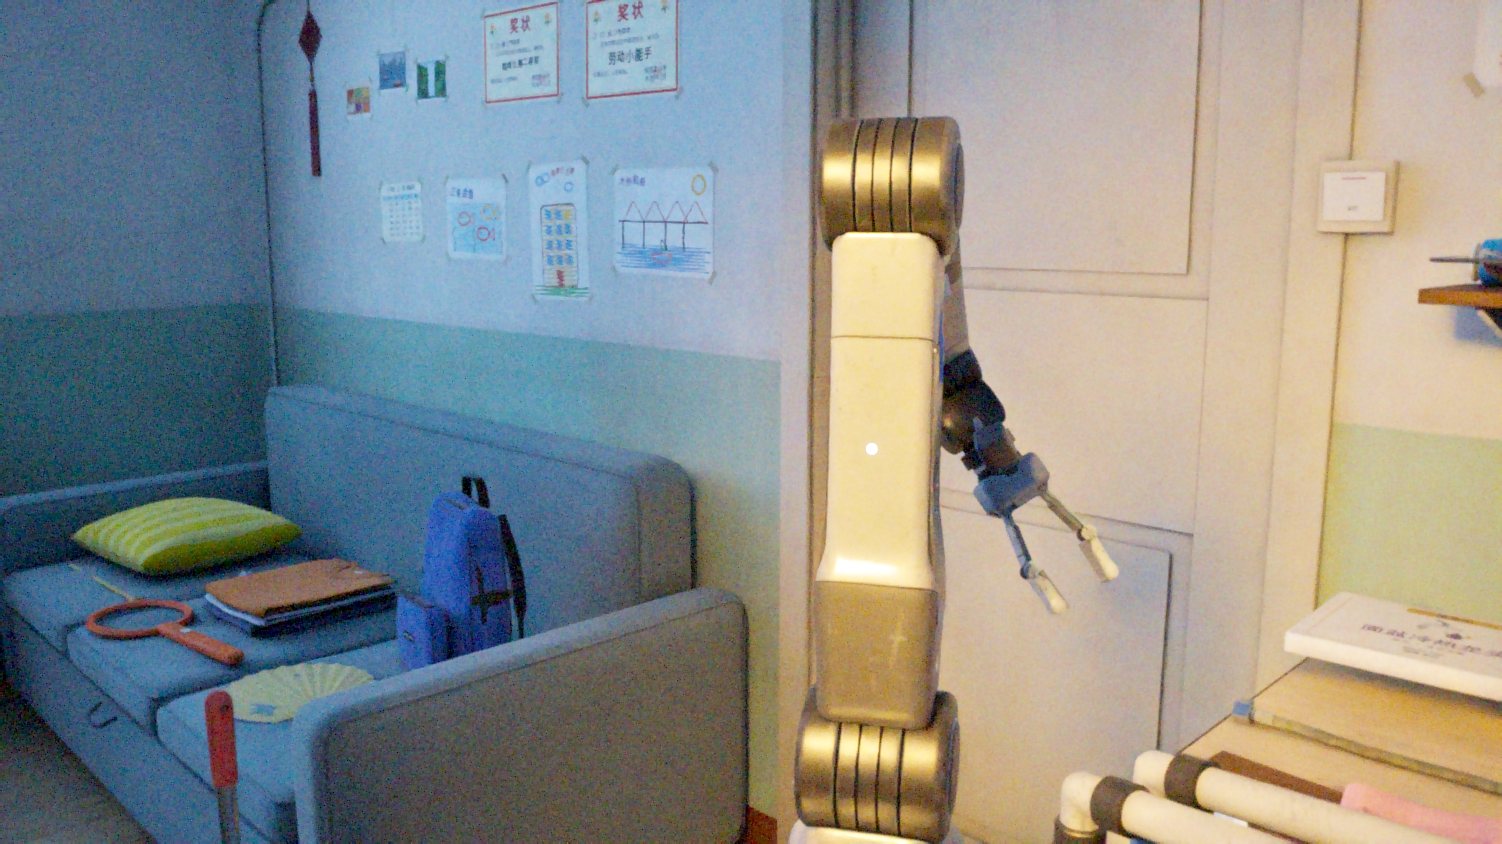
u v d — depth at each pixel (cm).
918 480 67.6
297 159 340.4
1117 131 170.1
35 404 337.4
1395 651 121.9
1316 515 147.3
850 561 68.9
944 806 69.5
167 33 351.5
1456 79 131.5
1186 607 171.4
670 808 211.2
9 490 334.9
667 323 232.9
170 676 219.7
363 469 287.0
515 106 260.8
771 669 223.1
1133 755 179.7
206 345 371.2
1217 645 167.9
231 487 329.7
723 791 221.2
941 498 200.8
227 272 373.3
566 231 252.5
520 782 186.5
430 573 216.0
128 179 348.6
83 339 344.8
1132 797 47.5
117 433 354.8
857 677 69.7
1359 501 144.5
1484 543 134.9
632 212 236.4
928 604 67.9
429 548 218.0
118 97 343.8
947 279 80.1
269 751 188.3
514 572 215.4
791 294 206.9
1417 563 140.4
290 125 341.3
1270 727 122.1
